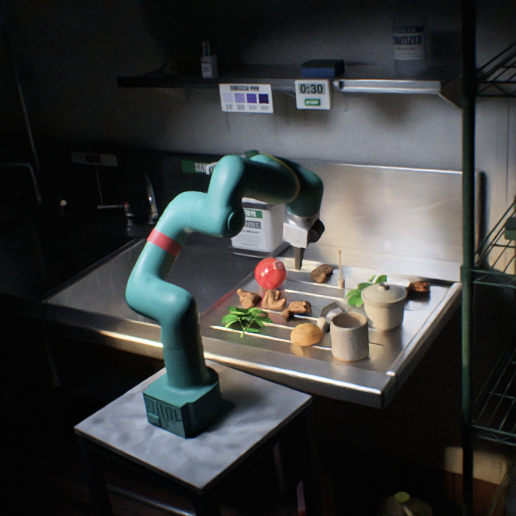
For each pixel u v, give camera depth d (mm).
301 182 1713
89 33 2549
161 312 1531
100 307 2440
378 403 1683
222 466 1487
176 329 1532
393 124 2153
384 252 2300
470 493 1945
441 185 2127
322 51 2170
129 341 2005
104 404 2978
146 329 2027
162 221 1630
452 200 2128
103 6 2478
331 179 2289
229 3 2253
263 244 2318
